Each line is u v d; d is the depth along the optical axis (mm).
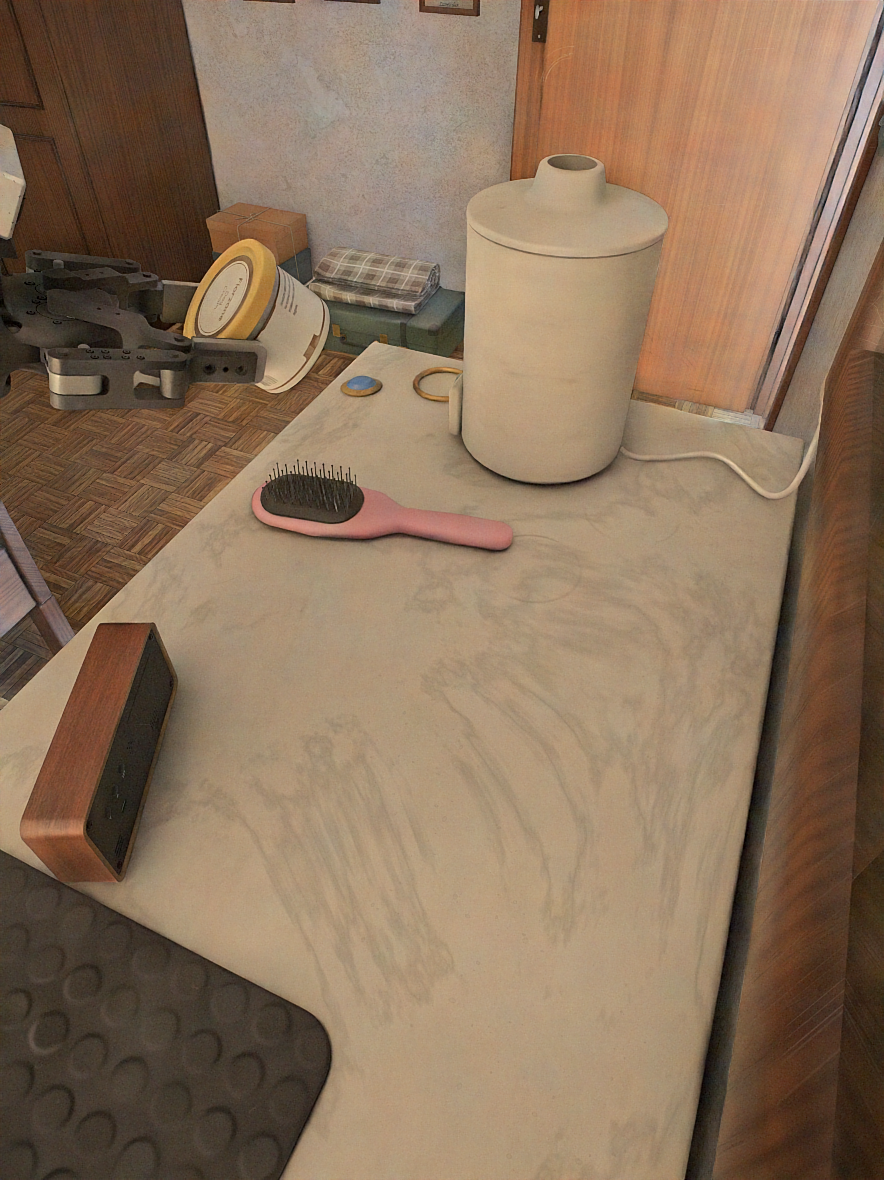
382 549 629
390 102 2268
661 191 1991
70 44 1988
